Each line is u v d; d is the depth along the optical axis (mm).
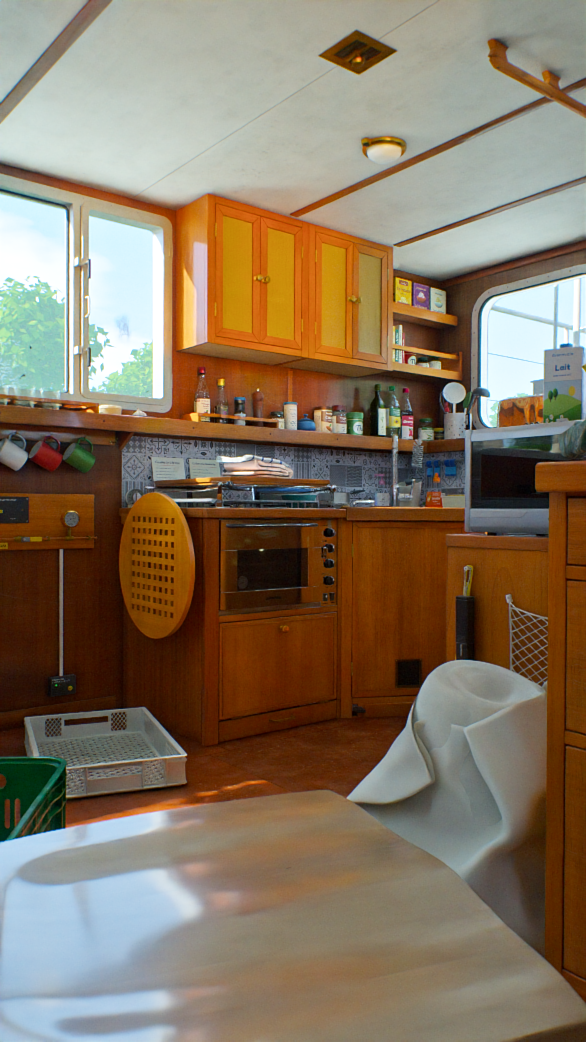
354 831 851
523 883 1356
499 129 2598
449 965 597
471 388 4150
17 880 728
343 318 3578
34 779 1578
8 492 2905
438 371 4079
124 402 3177
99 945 632
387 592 3122
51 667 3013
